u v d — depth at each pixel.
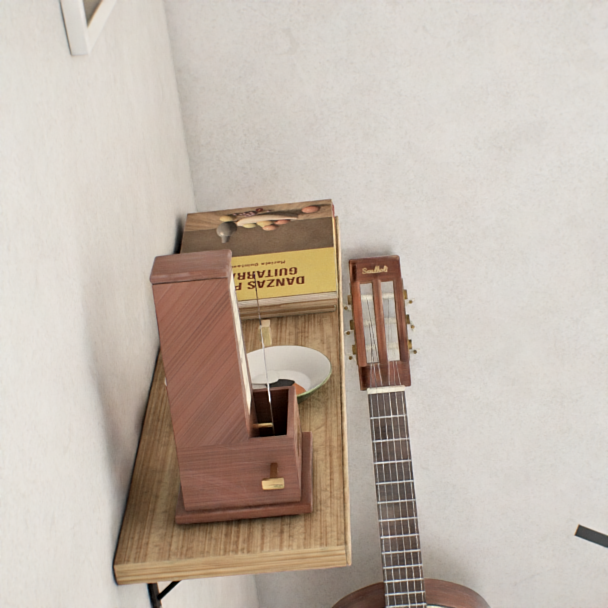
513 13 1.766
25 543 0.883
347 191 1.883
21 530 0.877
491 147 1.853
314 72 1.802
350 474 2.108
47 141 1.047
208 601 1.666
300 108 1.826
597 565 2.193
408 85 1.811
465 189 1.882
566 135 1.845
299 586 2.211
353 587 2.213
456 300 1.964
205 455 1.146
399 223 1.906
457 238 1.918
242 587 2.021
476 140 1.848
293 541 1.136
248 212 1.704
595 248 1.926
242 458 1.146
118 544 1.159
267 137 1.845
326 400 1.333
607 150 1.856
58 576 0.959
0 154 0.909
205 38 1.780
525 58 1.794
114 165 1.313
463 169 1.868
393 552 1.952
